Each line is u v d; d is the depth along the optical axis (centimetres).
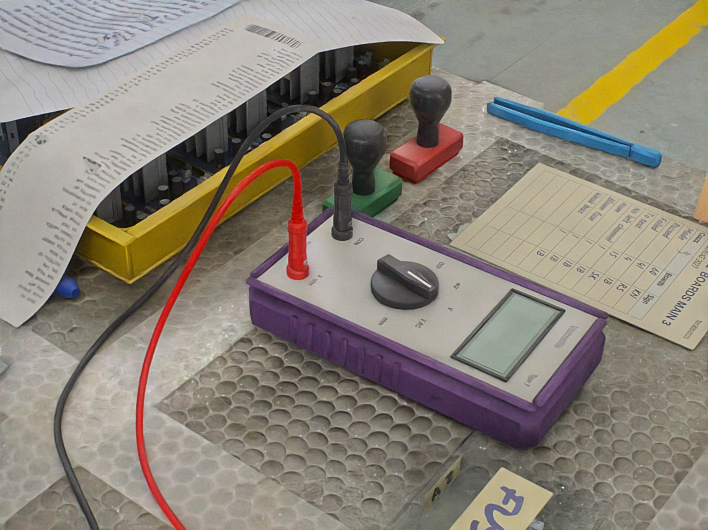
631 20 259.7
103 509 54.9
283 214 72.8
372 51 86.1
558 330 59.8
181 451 57.7
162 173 71.4
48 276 65.5
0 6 84.3
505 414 56.4
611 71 242.2
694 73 242.5
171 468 56.9
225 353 63.1
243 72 75.1
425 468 57.3
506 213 72.7
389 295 60.7
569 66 243.3
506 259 69.3
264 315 62.5
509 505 51.3
